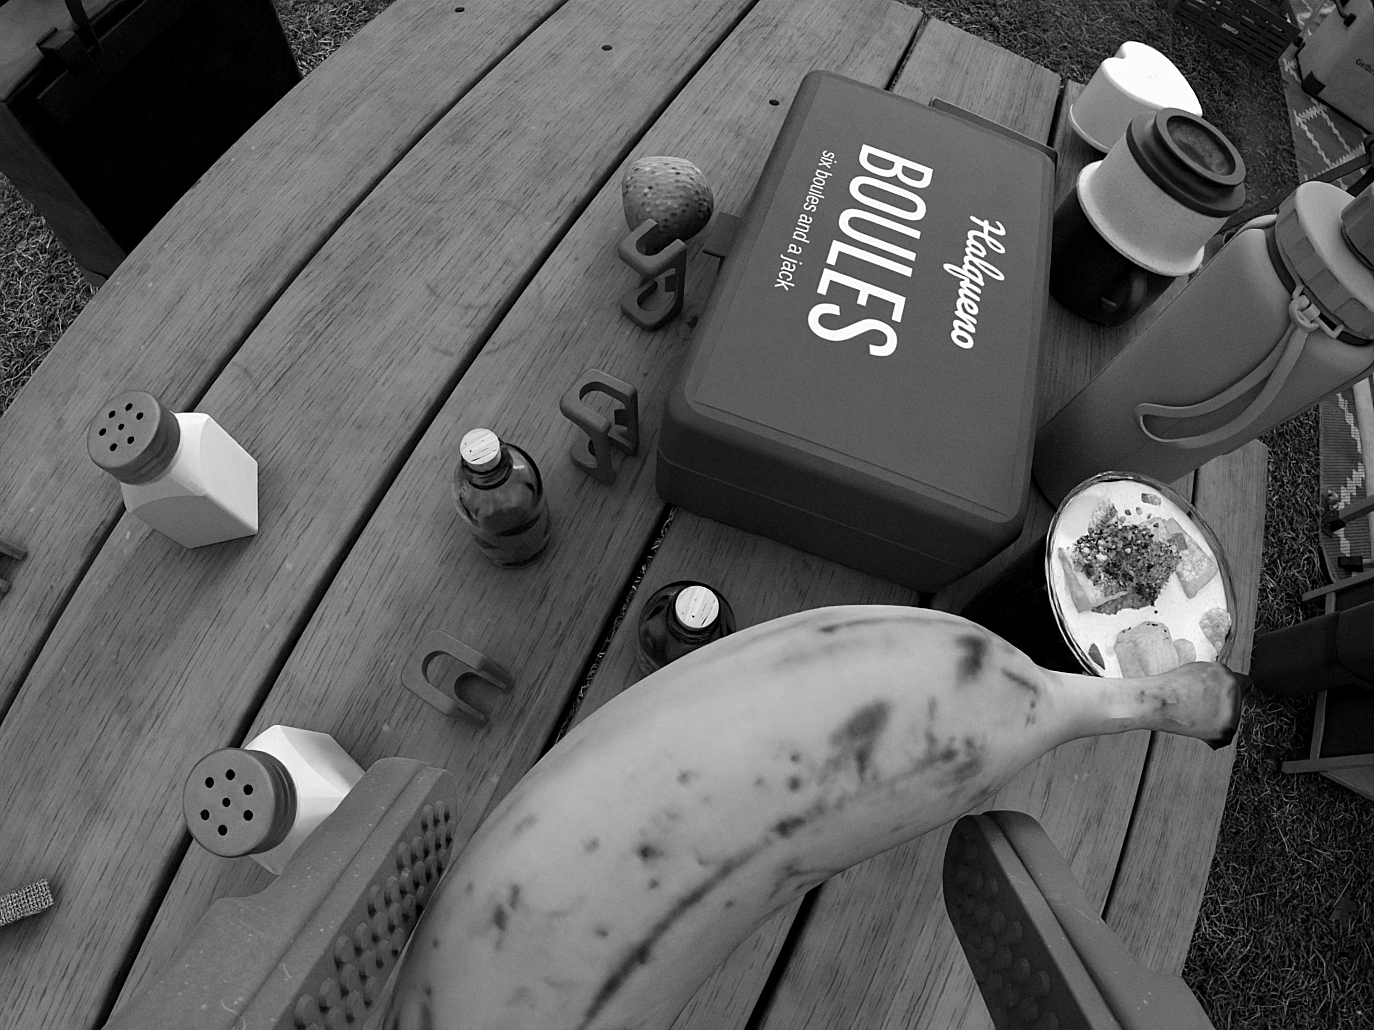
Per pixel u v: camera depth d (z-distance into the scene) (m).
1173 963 0.575
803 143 0.341
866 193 0.332
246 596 0.333
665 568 0.357
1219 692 0.089
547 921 0.072
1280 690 1.108
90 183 0.476
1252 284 0.216
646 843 0.073
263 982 0.052
